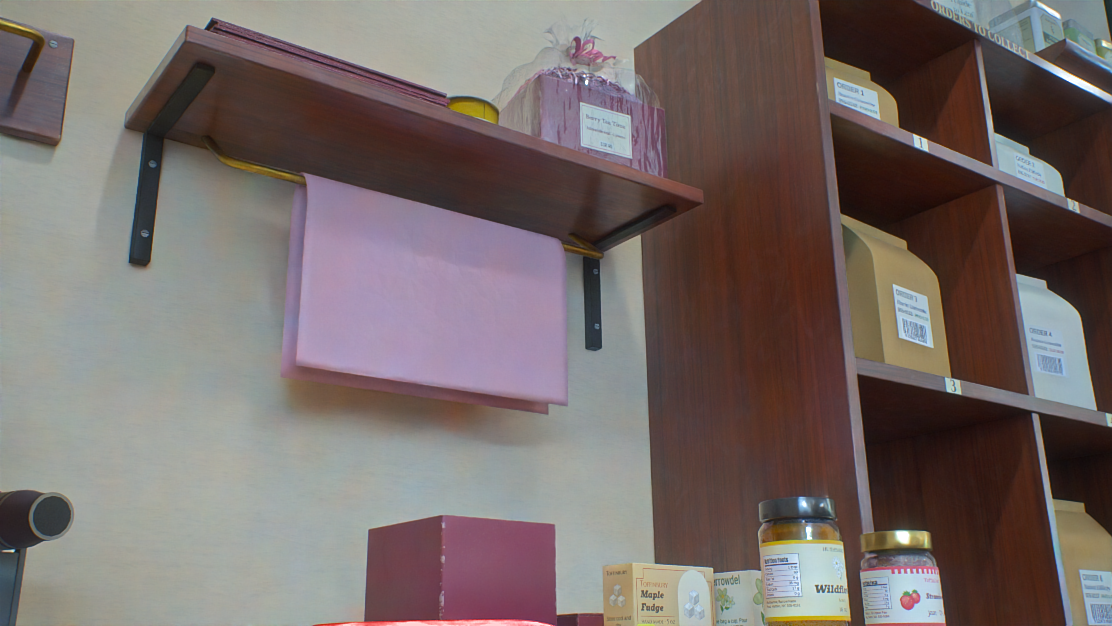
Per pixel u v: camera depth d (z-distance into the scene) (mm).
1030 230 1733
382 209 1179
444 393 1212
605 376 1468
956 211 1604
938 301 1513
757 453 1312
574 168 1261
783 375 1300
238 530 1115
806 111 1345
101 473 1051
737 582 1008
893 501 1605
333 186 1157
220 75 1051
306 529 1158
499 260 1256
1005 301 1512
